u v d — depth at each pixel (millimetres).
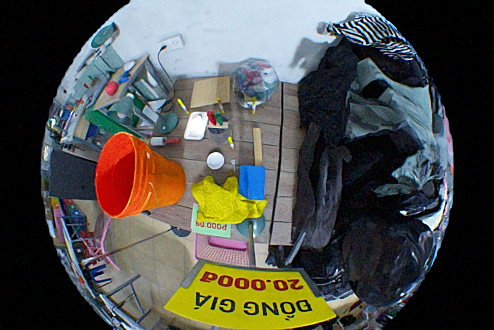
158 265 970
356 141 337
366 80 174
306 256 605
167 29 339
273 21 343
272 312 96
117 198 371
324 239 430
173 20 287
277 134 700
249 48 549
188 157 686
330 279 369
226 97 732
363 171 313
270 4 237
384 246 174
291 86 761
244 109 729
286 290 143
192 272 162
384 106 137
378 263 170
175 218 632
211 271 181
